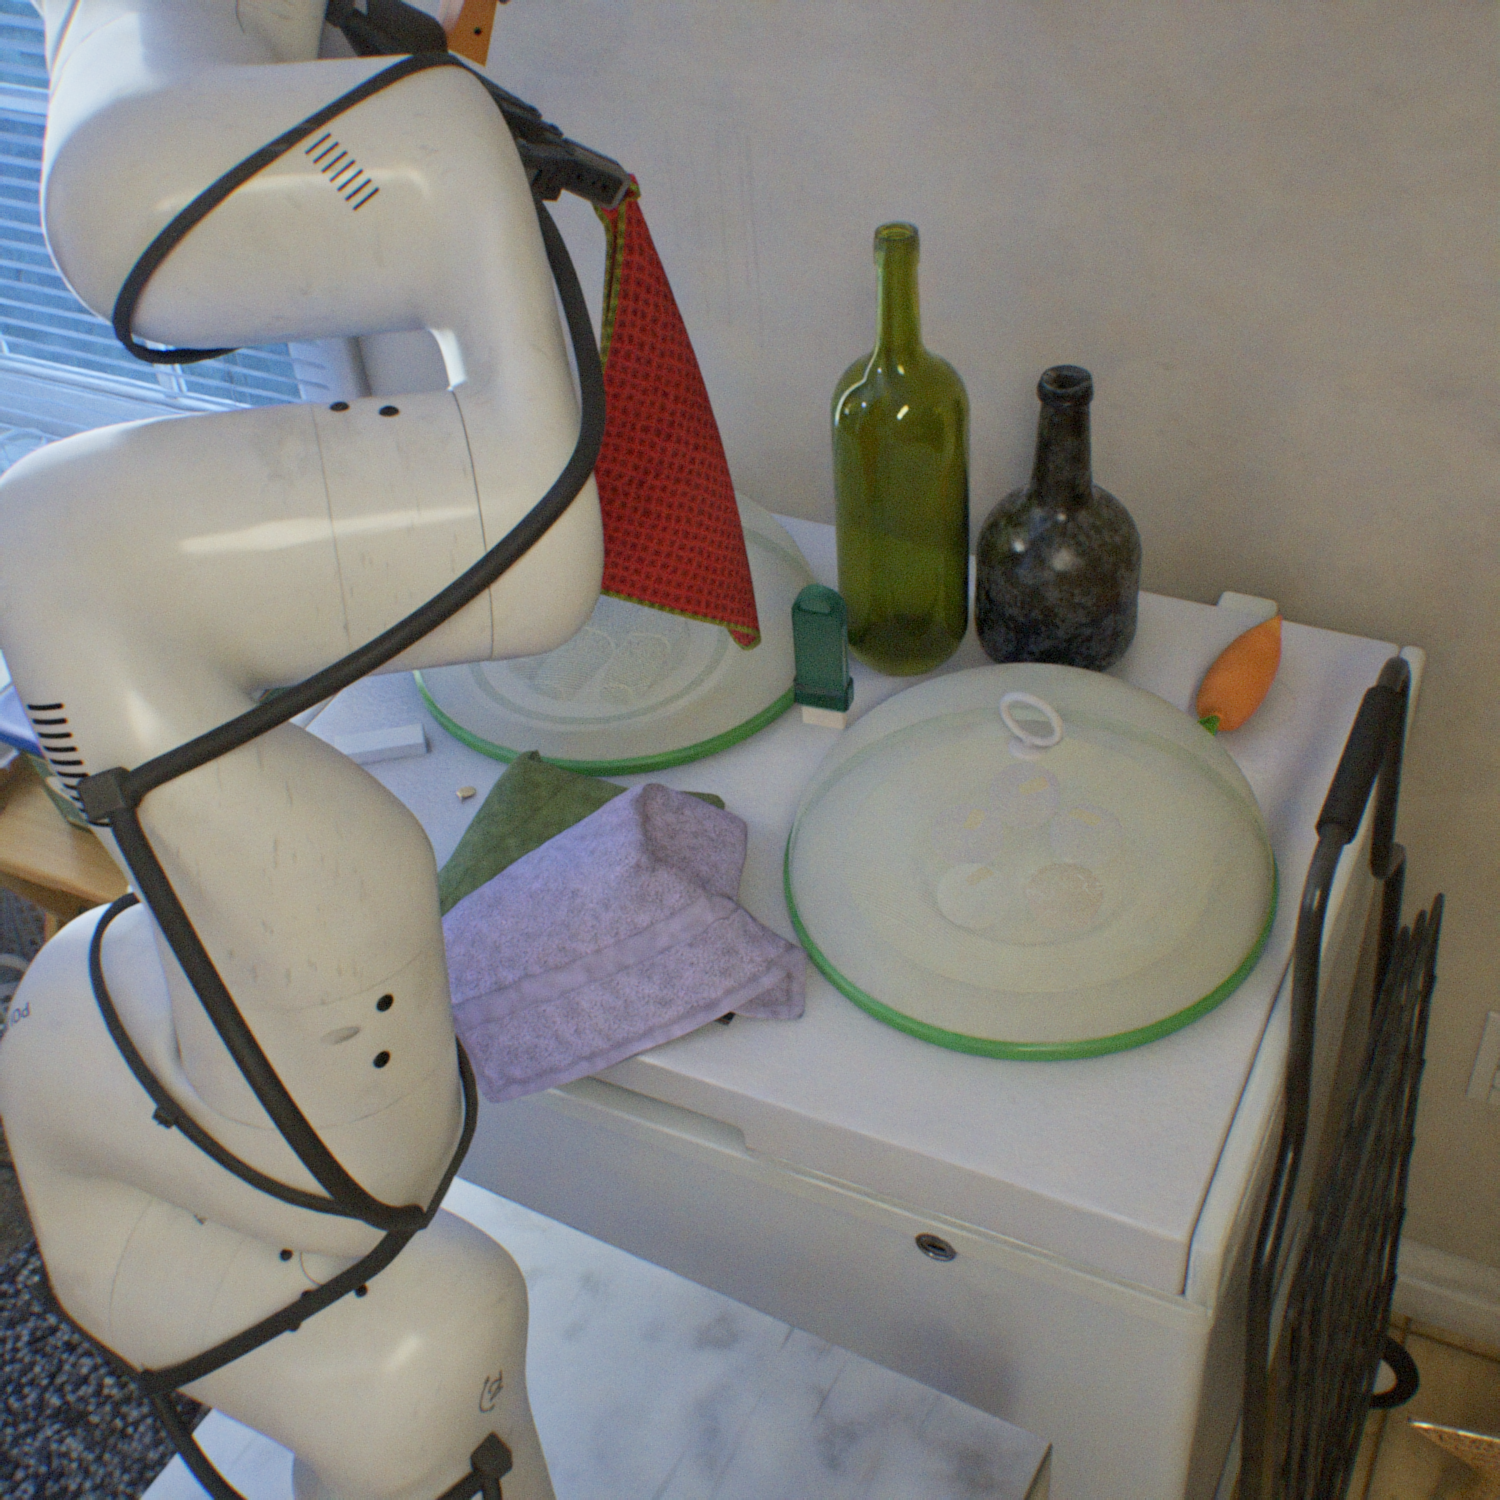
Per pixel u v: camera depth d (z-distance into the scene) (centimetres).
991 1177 107.7
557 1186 130.7
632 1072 116.7
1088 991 110.6
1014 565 132.1
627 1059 116.0
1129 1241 105.9
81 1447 192.3
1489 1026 165.1
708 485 114.8
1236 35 120.9
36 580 52.2
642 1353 98.5
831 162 138.9
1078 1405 119.8
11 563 52.7
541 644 58.6
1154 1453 119.6
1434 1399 187.3
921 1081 112.6
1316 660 138.3
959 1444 93.7
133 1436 192.9
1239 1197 105.6
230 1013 50.1
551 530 56.1
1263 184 126.3
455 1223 69.7
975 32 128.1
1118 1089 111.2
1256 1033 113.7
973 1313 118.2
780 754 134.6
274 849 53.4
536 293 57.9
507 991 116.6
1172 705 124.0
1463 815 152.4
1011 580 132.5
